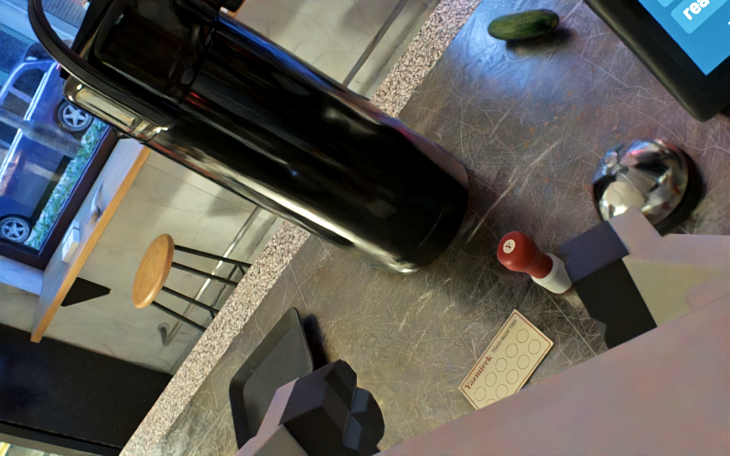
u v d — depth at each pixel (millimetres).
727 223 420
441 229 624
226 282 2416
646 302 86
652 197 436
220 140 505
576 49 606
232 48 491
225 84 486
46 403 2444
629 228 91
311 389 110
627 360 53
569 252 97
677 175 434
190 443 905
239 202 2745
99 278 2709
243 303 948
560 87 604
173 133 495
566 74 604
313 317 784
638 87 528
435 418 562
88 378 2714
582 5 623
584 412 50
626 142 467
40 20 427
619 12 347
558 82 608
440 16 833
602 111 550
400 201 593
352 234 605
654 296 84
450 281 619
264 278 927
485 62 715
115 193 2248
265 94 505
